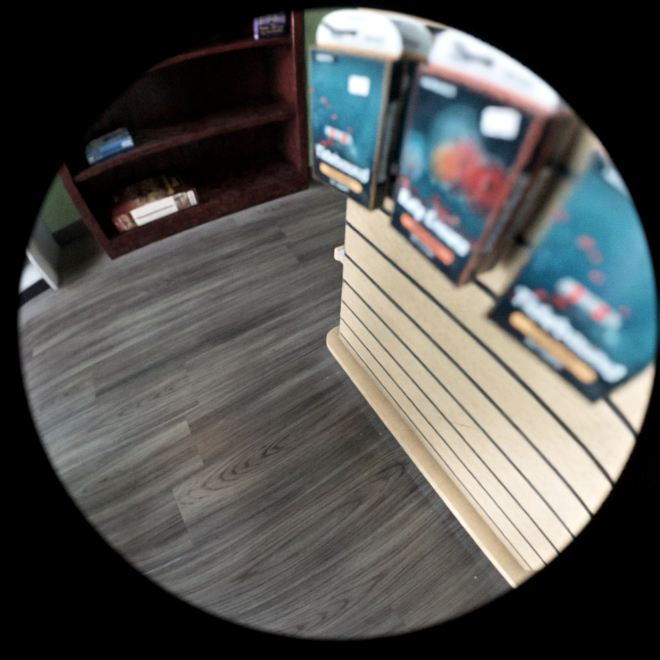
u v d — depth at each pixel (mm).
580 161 180
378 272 504
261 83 1324
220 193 1381
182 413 829
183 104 1198
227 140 1452
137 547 603
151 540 621
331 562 624
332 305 1095
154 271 1184
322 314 1068
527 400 338
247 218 1419
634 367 145
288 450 781
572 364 183
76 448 737
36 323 1002
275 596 572
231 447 779
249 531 657
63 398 827
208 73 1152
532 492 399
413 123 212
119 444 761
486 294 325
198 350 961
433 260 260
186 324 1023
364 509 698
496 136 158
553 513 372
